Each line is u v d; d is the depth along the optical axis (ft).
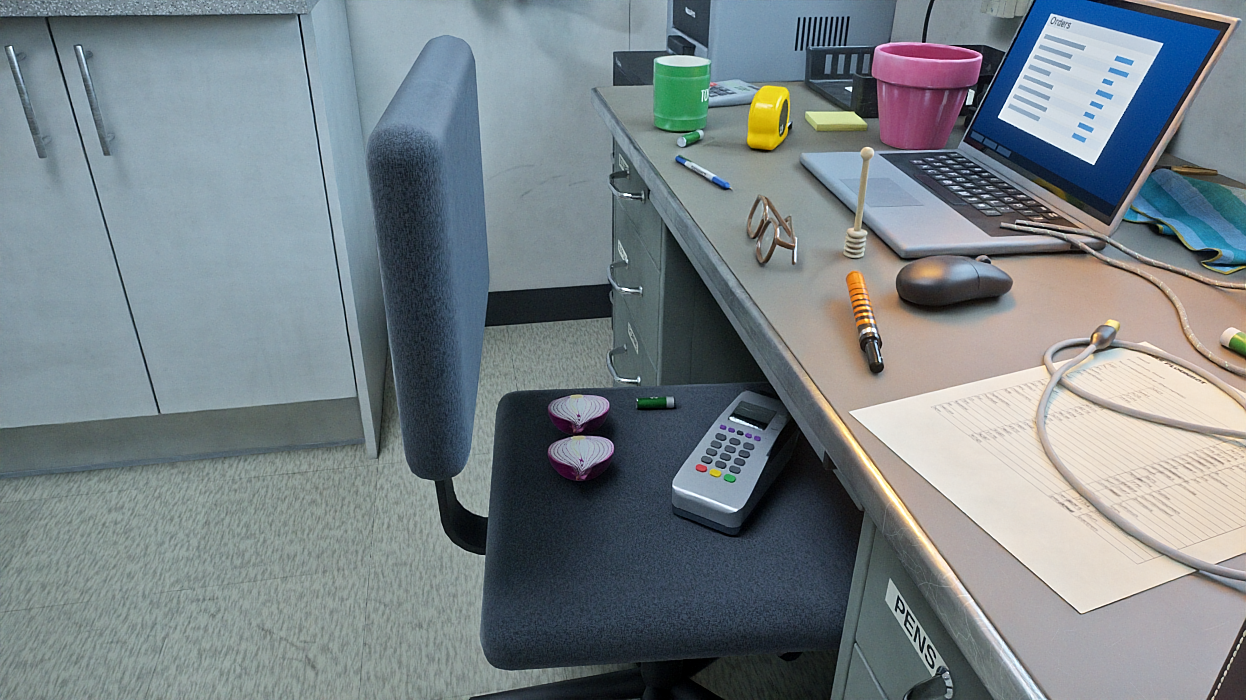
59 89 4.524
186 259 5.065
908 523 1.745
